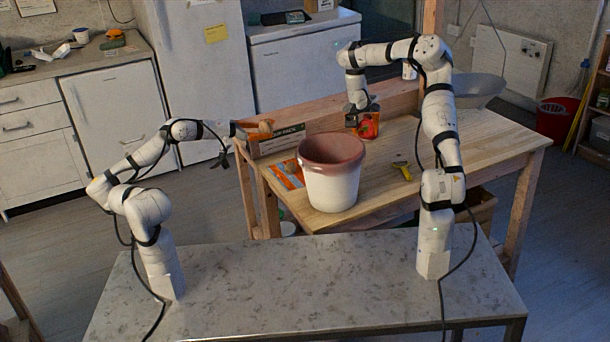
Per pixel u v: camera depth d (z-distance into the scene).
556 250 2.530
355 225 1.677
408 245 1.473
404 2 4.700
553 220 2.736
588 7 3.226
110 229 2.949
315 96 3.722
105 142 3.111
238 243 1.536
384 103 2.126
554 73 3.609
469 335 2.119
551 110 3.530
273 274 1.407
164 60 3.039
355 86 1.661
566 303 2.232
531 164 1.972
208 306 1.319
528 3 3.632
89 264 2.689
